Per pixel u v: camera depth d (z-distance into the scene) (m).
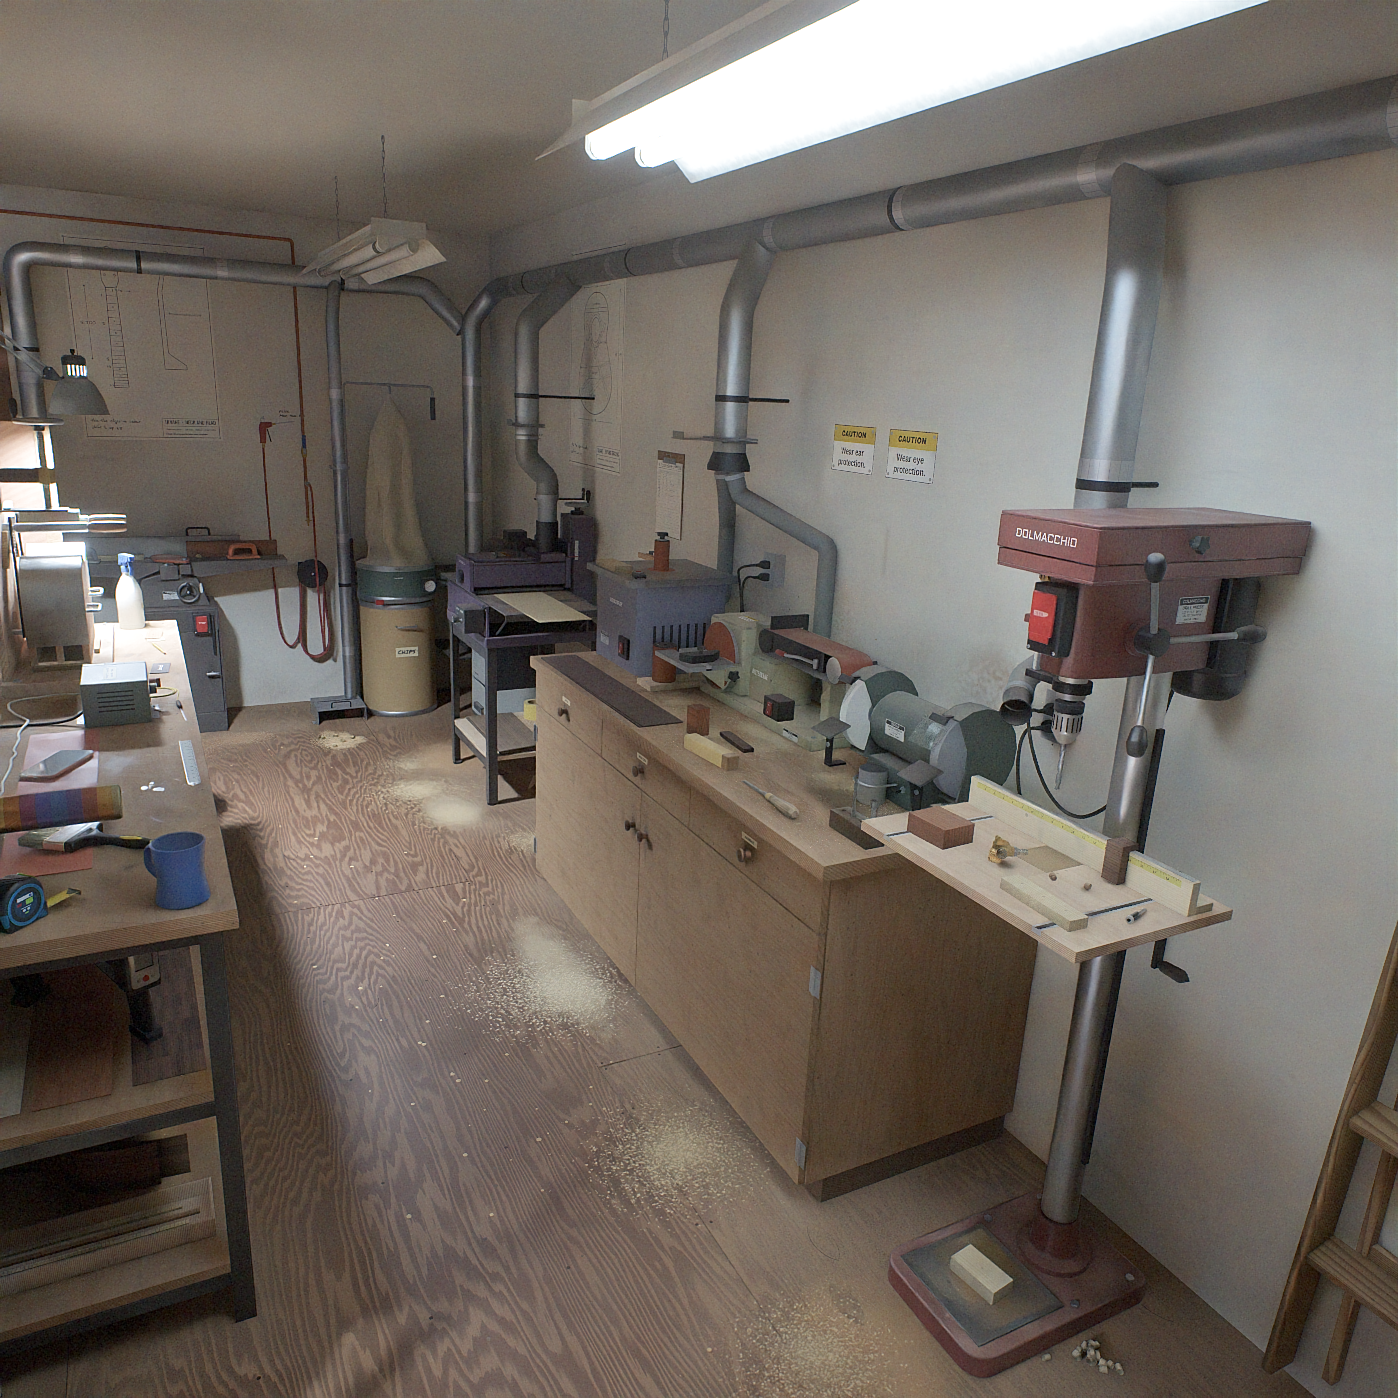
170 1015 2.107
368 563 5.572
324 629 5.771
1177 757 2.137
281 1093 2.695
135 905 1.797
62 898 1.795
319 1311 2.075
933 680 2.784
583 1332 2.056
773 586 3.363
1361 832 1.821
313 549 5.723
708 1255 2.254
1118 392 1.961
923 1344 2.065
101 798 1.754
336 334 5.218
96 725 2.656
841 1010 2.274
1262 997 2.017
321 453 5.612
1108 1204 2.409
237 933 3.449
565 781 3.483
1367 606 1.777
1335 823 1.860
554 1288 2.153
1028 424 2.410
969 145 2.494
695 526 3.895
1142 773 1.909
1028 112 2.327
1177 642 1.734
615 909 3.189
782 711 2.923
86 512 5.191
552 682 3.508
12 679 2.903
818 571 3.095
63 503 5.136
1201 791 2.094
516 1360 1.991
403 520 5.559
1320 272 1.796
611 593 3.523
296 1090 2.709
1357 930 1.842
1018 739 2.528
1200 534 1.697
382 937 3.467
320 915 3.589
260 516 5.557
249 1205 2.330
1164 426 2.094
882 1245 2.302
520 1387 1.938
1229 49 1.904
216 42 2.524
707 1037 2.702
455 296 5.710
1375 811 1.796
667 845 2.813
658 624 3.403
